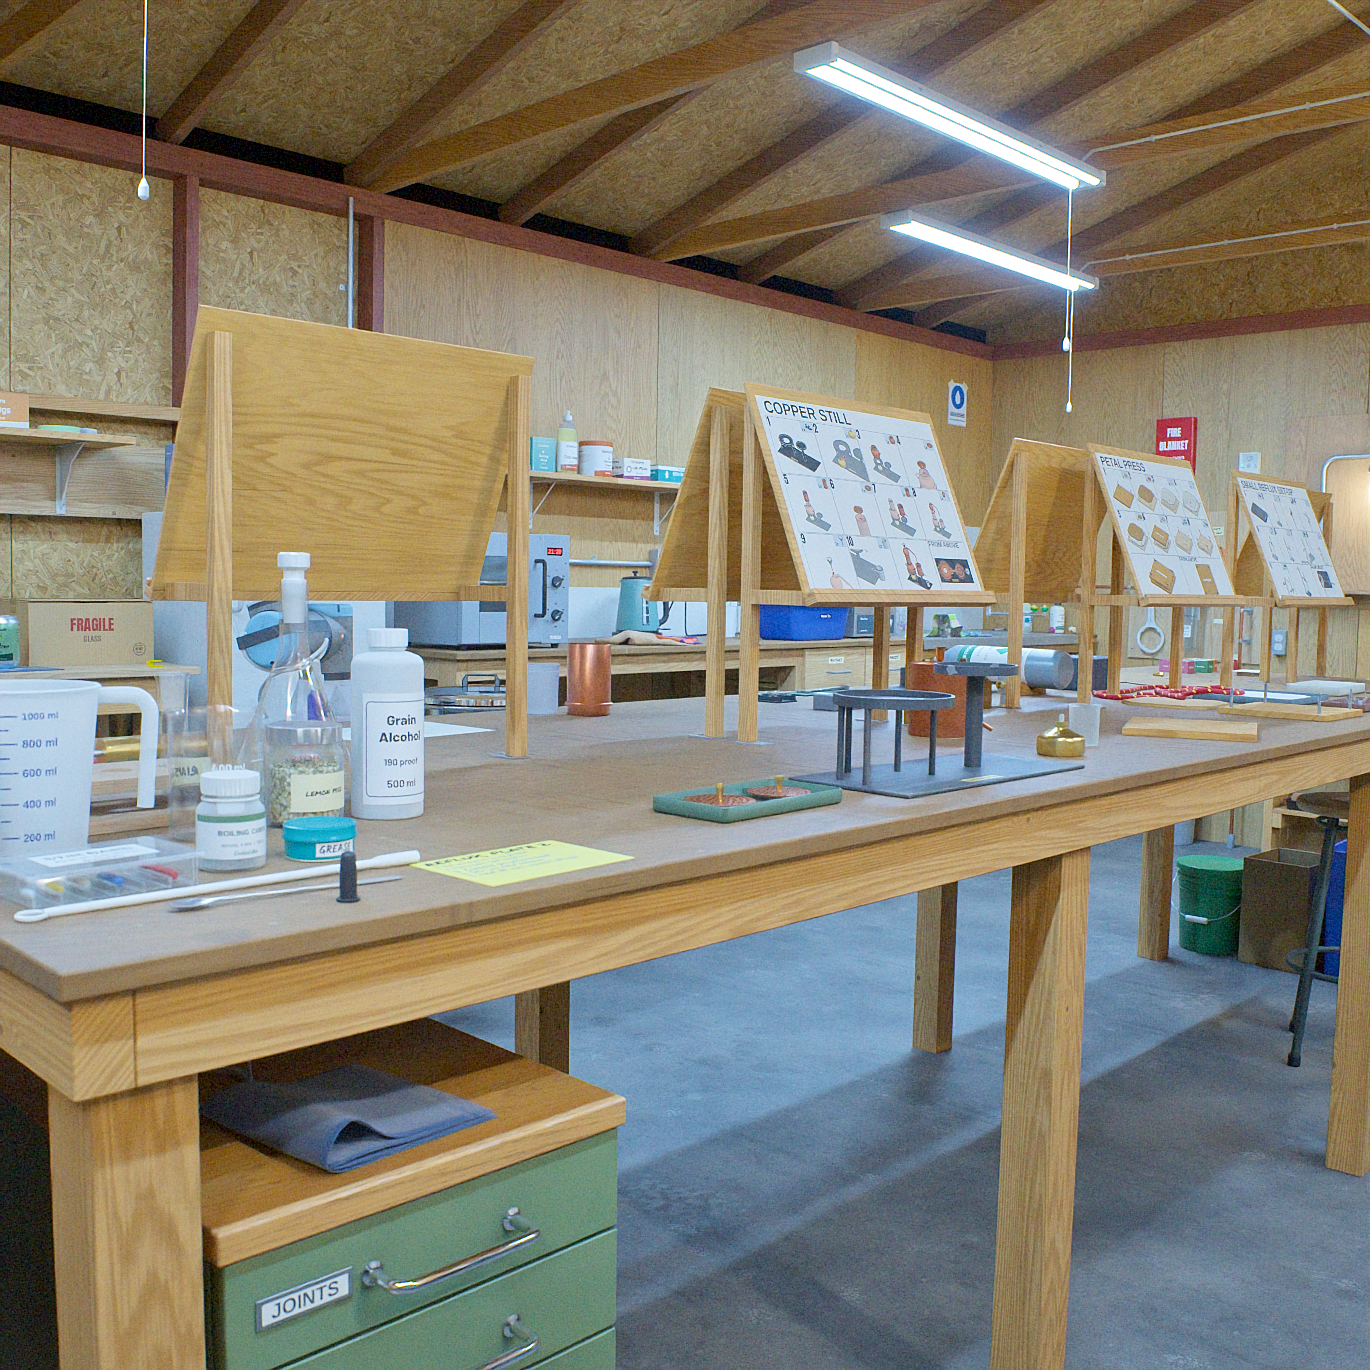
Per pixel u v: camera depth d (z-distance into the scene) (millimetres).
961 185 4134
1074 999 1674
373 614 3679
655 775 1607
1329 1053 3254
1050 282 5128
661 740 1961
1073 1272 2191
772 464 1872
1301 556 3190
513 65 3875
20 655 3258
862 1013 3534
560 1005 2375
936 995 3225
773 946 4177
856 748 1907
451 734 1985
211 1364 912
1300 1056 3159
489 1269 1056
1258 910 4016
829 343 5814
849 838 1284
